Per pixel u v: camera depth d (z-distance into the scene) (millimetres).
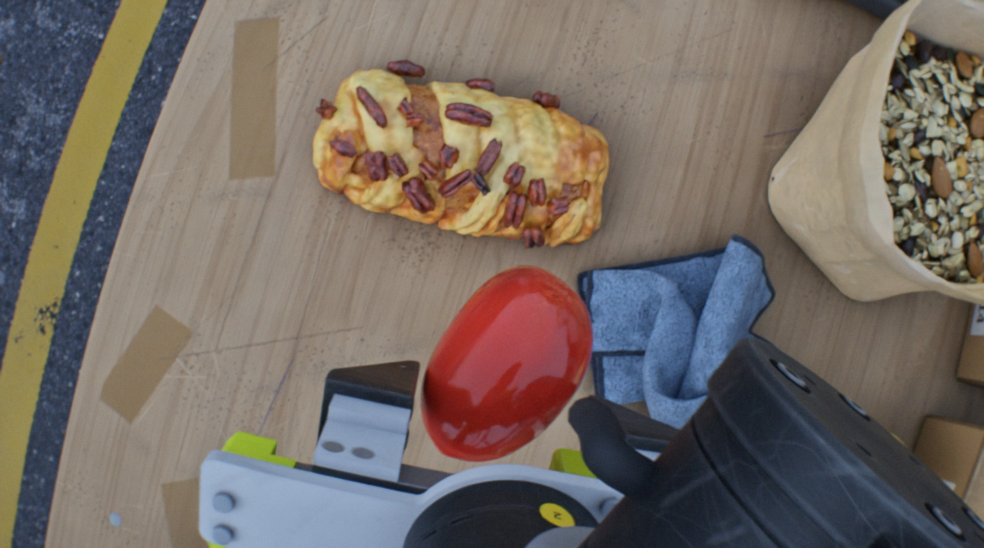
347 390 214
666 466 97
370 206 440
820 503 73
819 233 419
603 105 462
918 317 468
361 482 192
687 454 94
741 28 472
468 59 459
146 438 432
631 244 458
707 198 463
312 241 447
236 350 440
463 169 409
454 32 460
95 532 426
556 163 410
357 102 410
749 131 467
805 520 75
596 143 426
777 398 82
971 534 79
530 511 169
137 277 438
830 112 404
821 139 409
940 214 371
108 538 426
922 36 387
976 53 387
